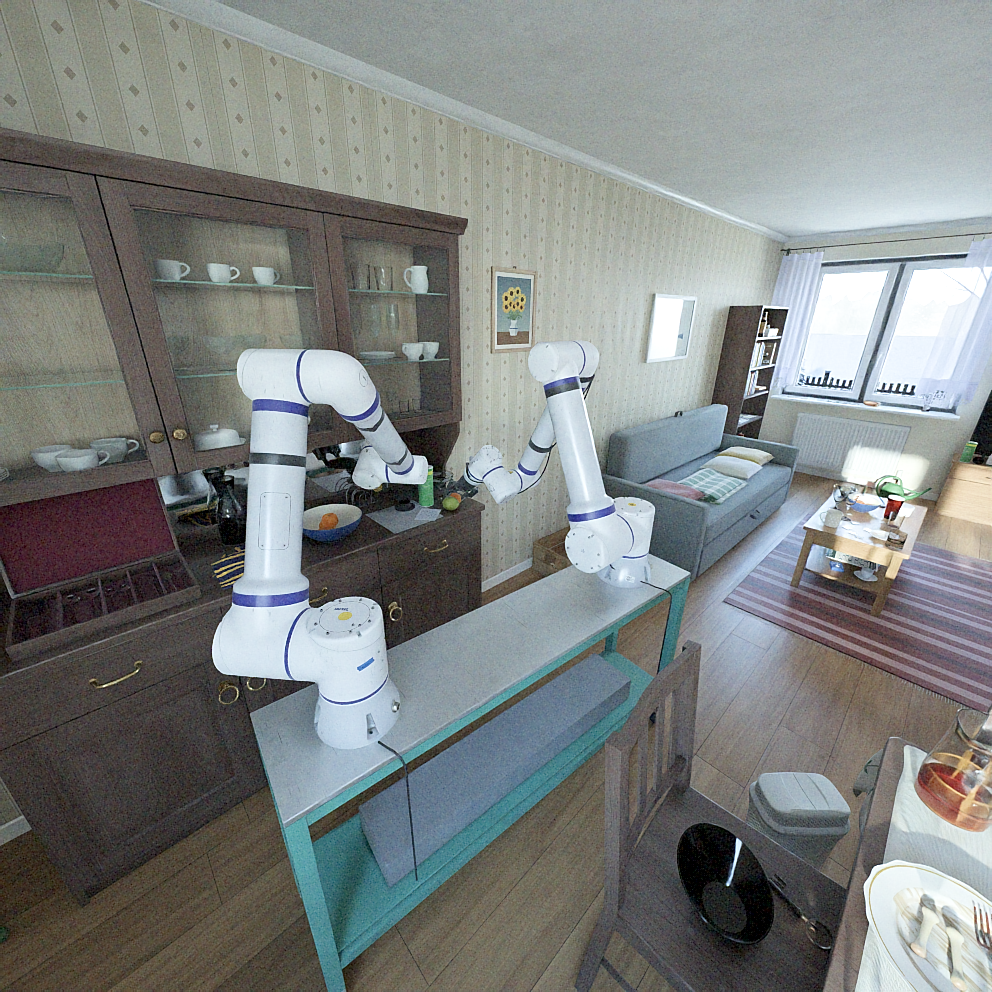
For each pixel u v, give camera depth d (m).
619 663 1.993
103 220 1.036
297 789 0.894
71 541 1.323
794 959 0.904
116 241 1.060
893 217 3.750
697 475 3.513
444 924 1.303
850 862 1.463
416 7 1.262
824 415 4.858
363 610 0.984
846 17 1.283
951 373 3.952
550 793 1.665
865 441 4.629
